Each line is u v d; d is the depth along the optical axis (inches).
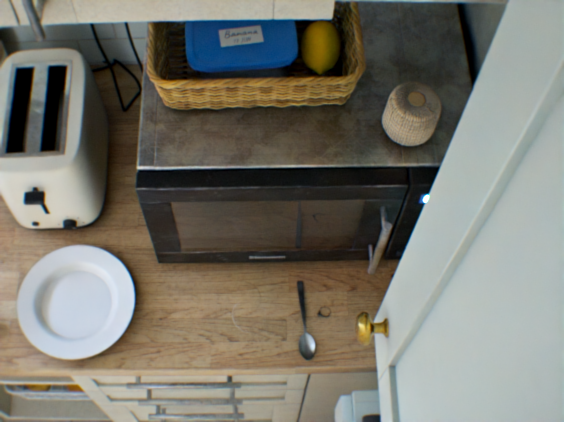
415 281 25.30
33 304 49.88
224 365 49.03
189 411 70.22
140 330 49.93
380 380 32.65
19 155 46.94
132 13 35.26
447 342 22.27
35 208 49.67
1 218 53.26
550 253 14.25
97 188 51.42
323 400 65.54
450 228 20.63
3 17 35.04
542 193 14.64
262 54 42.64
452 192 20.37
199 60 42.33
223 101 43.01
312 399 65.03
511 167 16.07
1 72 49.75
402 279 27.57
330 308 50.87
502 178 16.51
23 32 55.52
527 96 14.47
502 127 16.06
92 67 59.09
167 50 44.83
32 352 49.07
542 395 14.58
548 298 14.34
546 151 14.39
